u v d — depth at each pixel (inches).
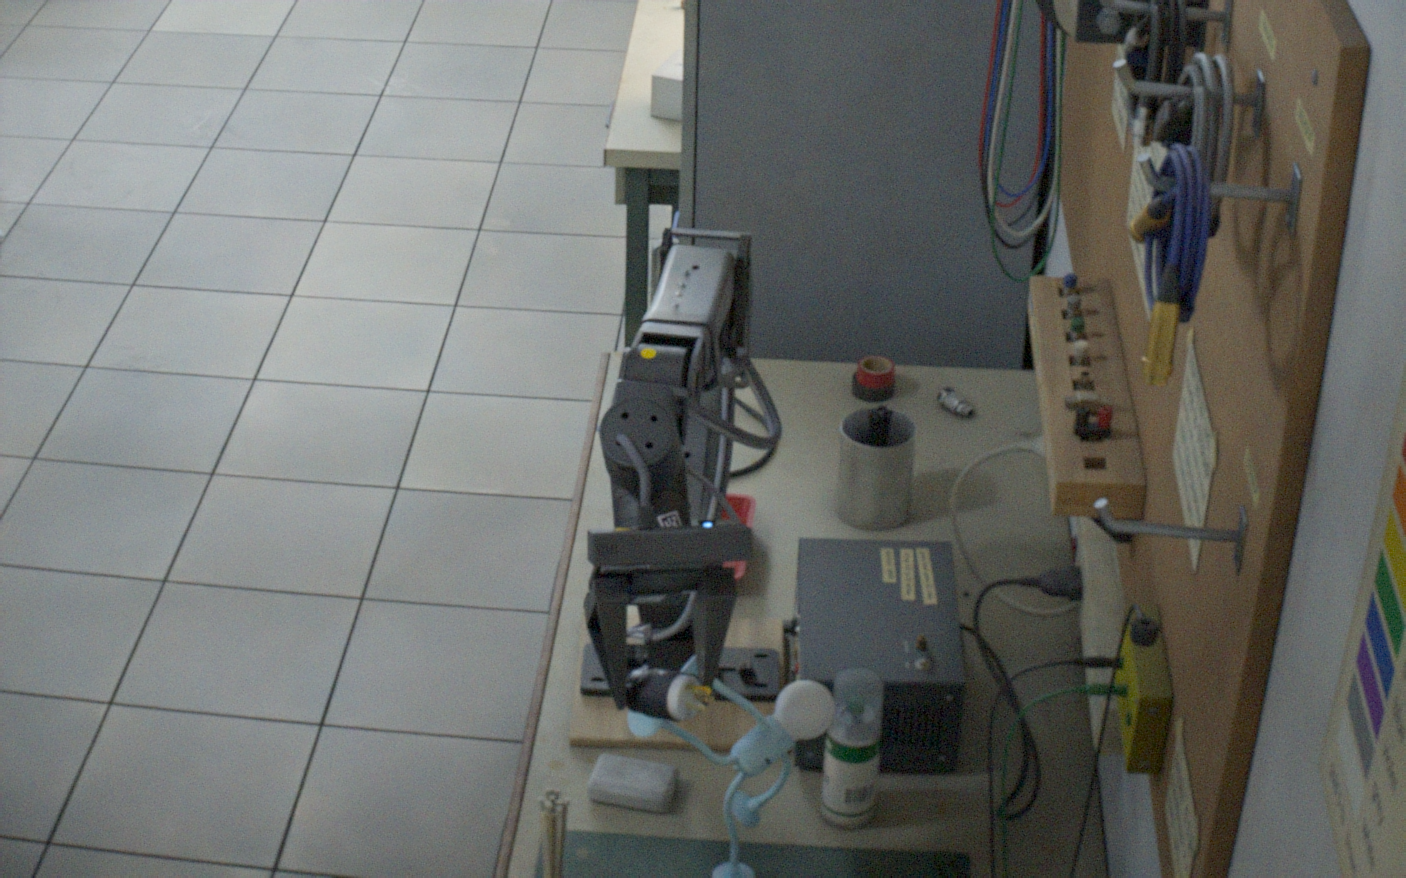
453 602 152.49
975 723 85.64
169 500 164.01
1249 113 58.89
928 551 88.93
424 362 181.41
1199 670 60.45
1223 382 60.38
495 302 190.03
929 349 116.53
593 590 71.74
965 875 77.73
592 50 237.75
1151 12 62.37
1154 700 64.09
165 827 131.94
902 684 81.52
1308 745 49.60
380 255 197.86
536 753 85.01
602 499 100.69
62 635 149.29
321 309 189.41
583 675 88.02
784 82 112.49
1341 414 49.38
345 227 202.70
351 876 128.06
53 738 139.47
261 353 183.05
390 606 152.15
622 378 76.09
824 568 88.17
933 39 110.56
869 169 113.47
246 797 134.46
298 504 163.44
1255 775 55.02
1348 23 49.73
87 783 135.57
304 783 135.75
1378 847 42.05
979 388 108.23
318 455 169.35
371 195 208.33
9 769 136.66
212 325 187.22
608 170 212.08
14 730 140.14
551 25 243.81
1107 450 74.38
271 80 232.05
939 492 100.32
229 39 241.85
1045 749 83.98
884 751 82.70
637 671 72.57
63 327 187.08
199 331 186.36
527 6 248.74
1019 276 114.34
